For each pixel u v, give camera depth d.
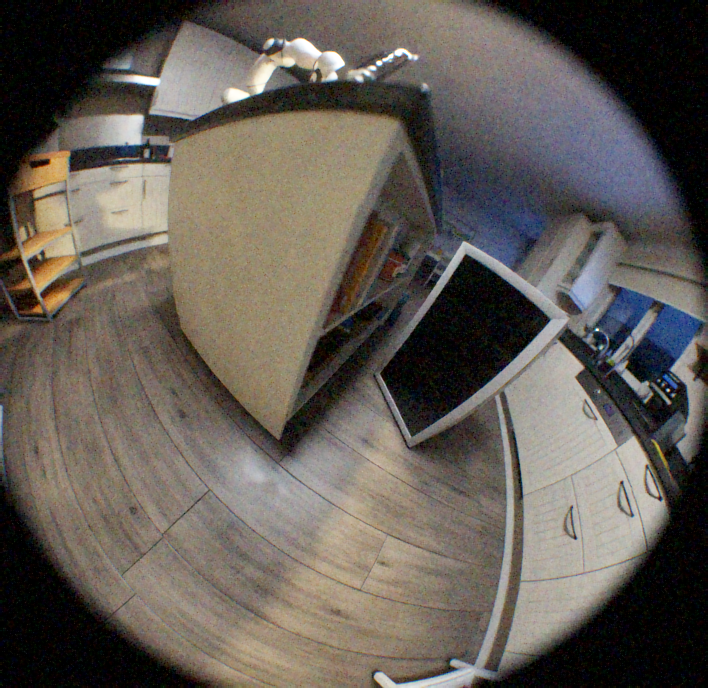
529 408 0.945
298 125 0.140
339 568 0.344
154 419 0.450
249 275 0.304
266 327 0.342
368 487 0.610
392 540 0.458
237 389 0.610
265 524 0.395
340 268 0.232
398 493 0.620
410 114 0.087
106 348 0.468
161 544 0.189
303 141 0.151
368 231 0.260
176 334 0.742
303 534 0.410
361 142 0.131
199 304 0.492
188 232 0.369
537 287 1.529
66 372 0.263
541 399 0.871
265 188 0.208
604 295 0.791
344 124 0.124
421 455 0.797
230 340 0.458
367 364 1.156
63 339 0.300
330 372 0.766
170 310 0.818
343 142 0.137
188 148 0.234
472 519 0.564
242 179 0.216
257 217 0.238
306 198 0.191
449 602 0.231
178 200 0.341
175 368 0.630
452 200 3.529
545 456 0.593
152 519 0.228
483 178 1.995
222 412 0.613
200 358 0.726
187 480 0.382
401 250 1.055
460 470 0.784
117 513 0.162
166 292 0.891
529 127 0.488
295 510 0.466
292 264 0.247
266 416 0.570
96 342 0.443
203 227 0.322
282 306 0.294
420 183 0.255
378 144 0.126
